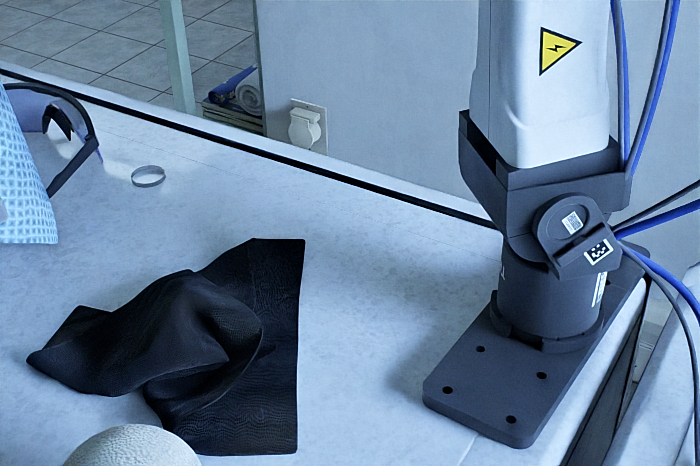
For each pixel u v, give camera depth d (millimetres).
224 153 753
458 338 569
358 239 653
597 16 423
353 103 1895
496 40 432
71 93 896
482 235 656
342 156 1991
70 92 896
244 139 768
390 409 523
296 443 503
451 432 509
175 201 696
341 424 515
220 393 519
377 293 605
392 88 1822
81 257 642
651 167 1617
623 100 468
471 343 550
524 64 427
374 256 637
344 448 501
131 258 640
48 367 543
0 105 586
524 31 417
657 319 1727
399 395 532
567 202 463
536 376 527
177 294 558
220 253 643
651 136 1585
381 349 563
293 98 1975
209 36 3207
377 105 1865
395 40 1756
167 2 2102
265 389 535
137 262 637
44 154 755
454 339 569
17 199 595
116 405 530
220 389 524
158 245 652
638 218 507
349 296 603
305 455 498
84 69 3018
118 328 578
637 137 447
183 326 542
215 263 624
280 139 2063
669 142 1574
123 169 734
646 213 503
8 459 499
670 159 1590
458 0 1639
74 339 571
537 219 467
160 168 729
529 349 545
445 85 1752
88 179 723
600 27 427
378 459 495
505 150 455
